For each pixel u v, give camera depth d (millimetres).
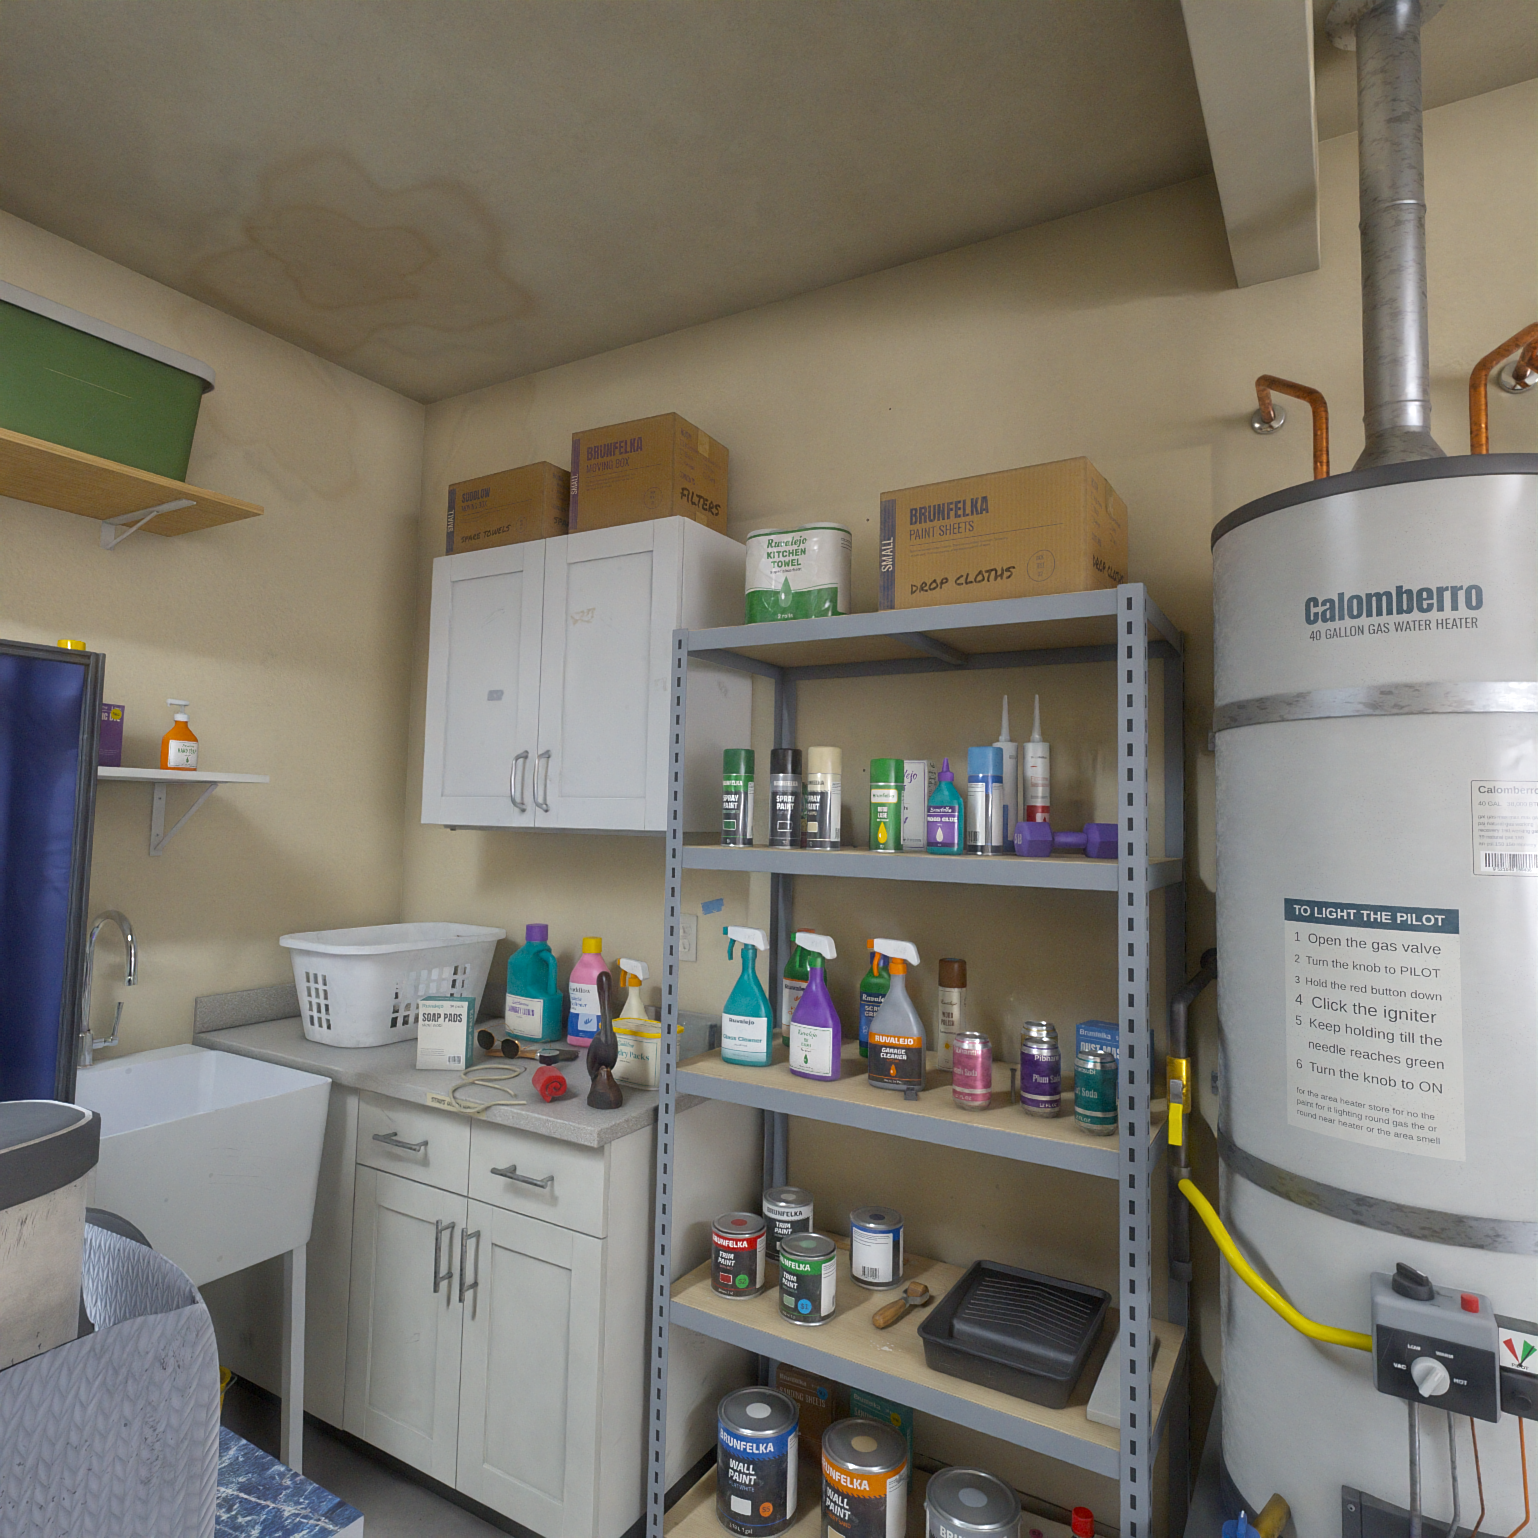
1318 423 1515
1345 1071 1241
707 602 2235
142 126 1862
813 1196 2067
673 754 1941
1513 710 1182
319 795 2770
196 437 2489
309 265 2325
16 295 1827
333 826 2807
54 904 1429
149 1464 497
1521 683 1183
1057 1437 1481
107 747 2195
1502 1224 1145
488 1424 1915
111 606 2310
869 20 1578
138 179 2019
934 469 2190
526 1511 1841
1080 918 1958
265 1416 2323
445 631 2511
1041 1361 1657
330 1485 2091
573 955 2632
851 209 2067
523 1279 1896
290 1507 1034
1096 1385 1572
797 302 2411
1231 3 1236
